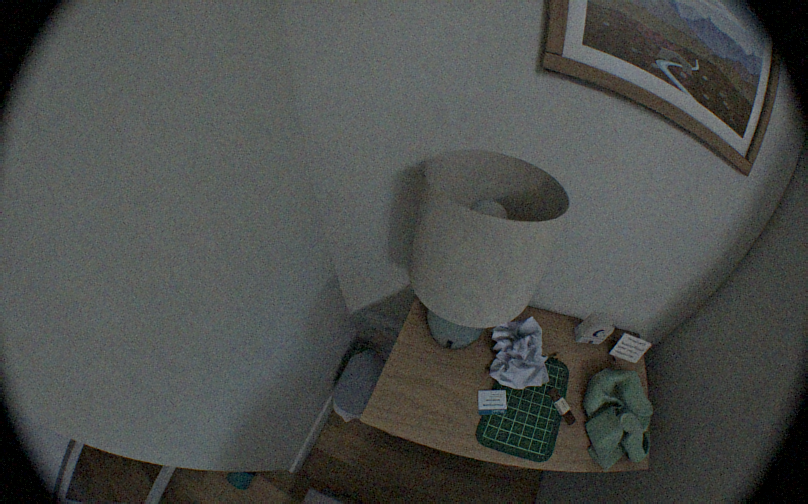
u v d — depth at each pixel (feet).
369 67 1.113
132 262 0.678
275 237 1.658
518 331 1.680
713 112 0.410
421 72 1.055
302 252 2.023
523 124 1.054
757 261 0.474
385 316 2.920
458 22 0.806
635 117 0.736
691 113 0.511
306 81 1.272
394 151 1.451
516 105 1.002
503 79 0.937
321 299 2.522
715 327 0.828
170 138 0.721
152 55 0.439
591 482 1.424
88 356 0.419
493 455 1.103
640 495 0.724
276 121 1.322
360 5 0.850
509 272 0.839
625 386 1.137
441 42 0.908
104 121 0.378
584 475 1.607
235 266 1.349
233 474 2.095
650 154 0.800
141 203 0.676
